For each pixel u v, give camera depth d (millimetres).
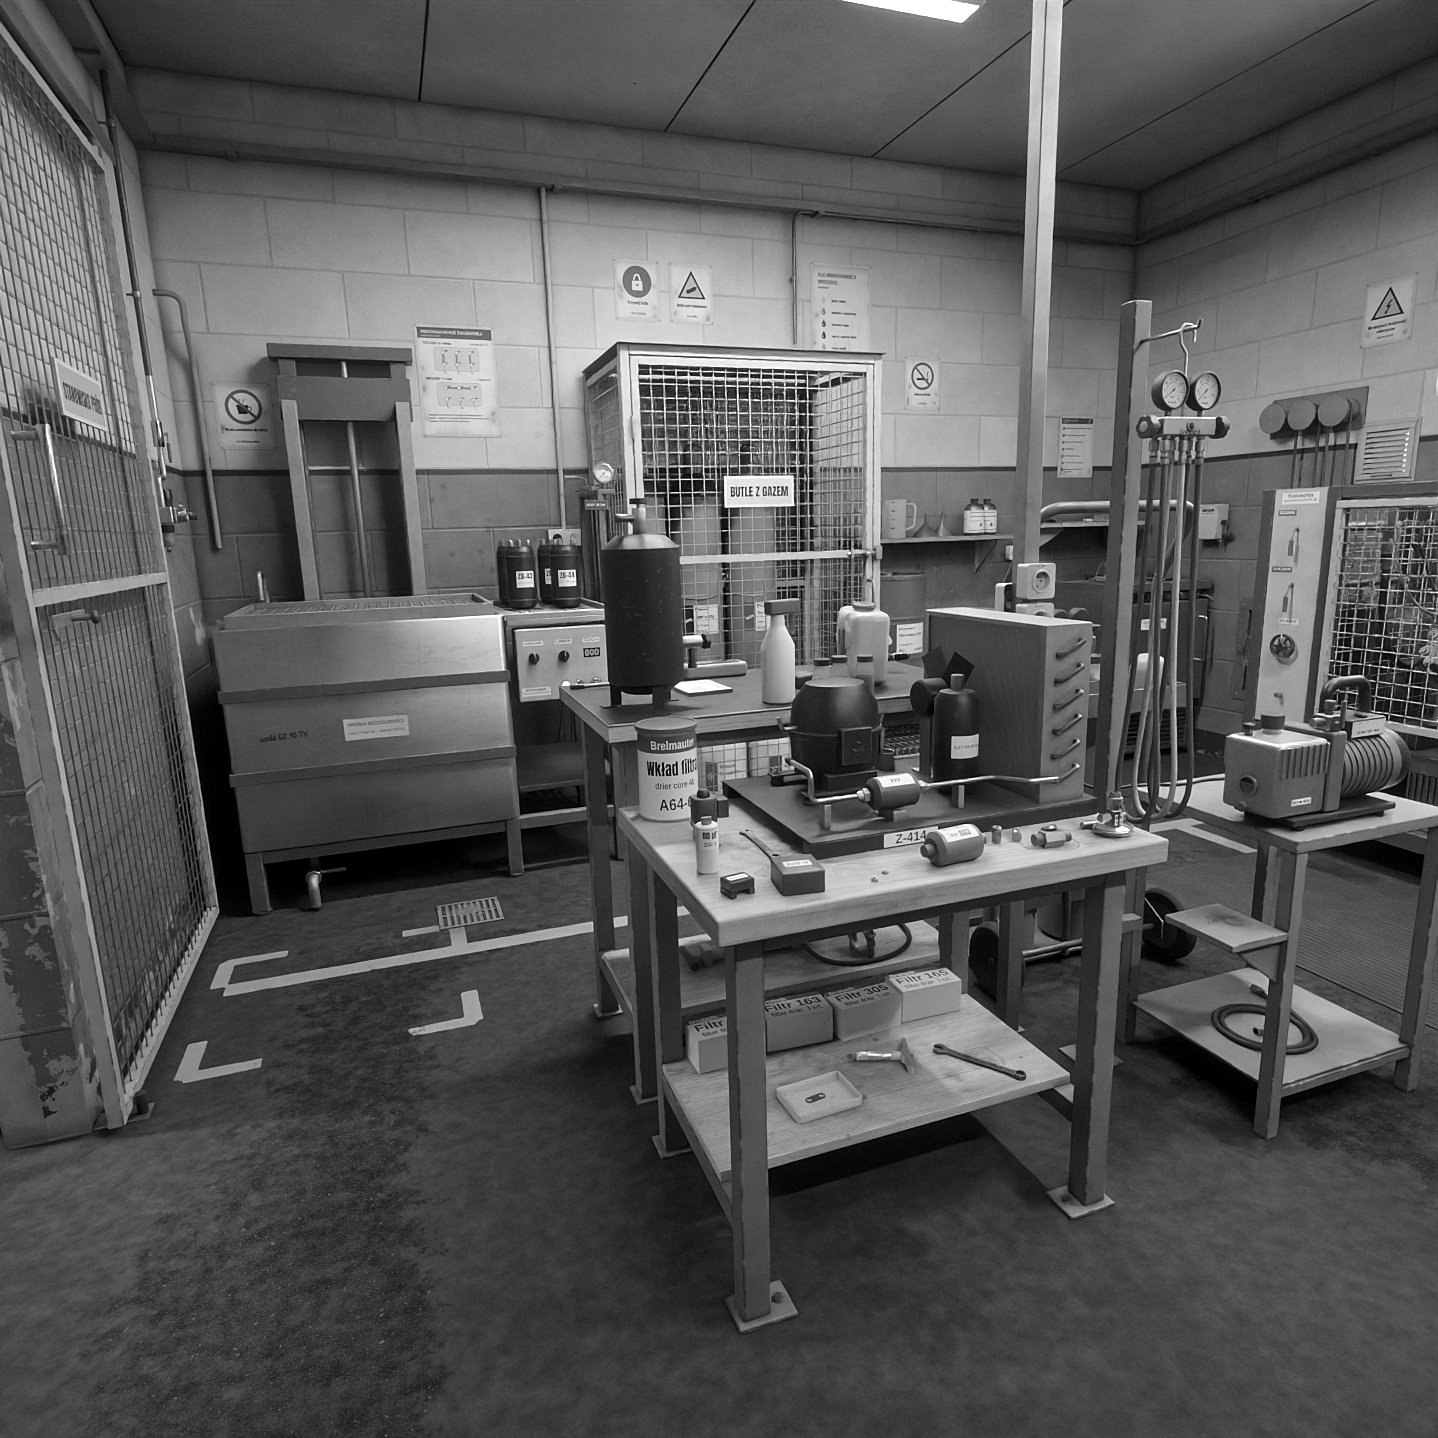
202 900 3096
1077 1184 1631
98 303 2370
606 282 3904
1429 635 2959
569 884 3197
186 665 3217
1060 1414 1249
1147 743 2464
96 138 2409
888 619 2039
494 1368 1343
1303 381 4007
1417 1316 1385
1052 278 4653
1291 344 4042
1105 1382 1294
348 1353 1375
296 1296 1482
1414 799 3123
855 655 2048
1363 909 2802
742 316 4135
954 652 1695
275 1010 2392
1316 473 3992
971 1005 1934
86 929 1799
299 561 3691
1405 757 1779
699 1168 1752
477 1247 1573
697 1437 1232
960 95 3615
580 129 3759
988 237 4487
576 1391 1303
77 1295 1496
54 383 1966
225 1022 2339
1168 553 2328
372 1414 1278
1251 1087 1952
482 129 3634
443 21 2994
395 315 3648
